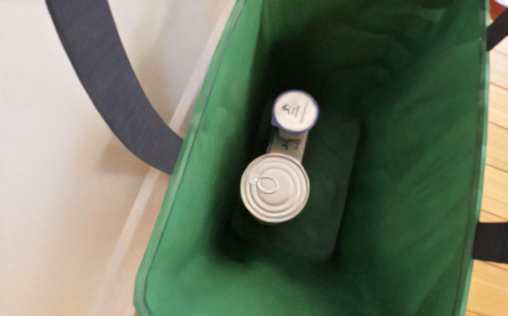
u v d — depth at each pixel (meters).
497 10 0.537
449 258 0.208
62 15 0.084
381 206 0.367
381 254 0.318
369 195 0.419
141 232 0.419
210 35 0.459
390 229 0.312
